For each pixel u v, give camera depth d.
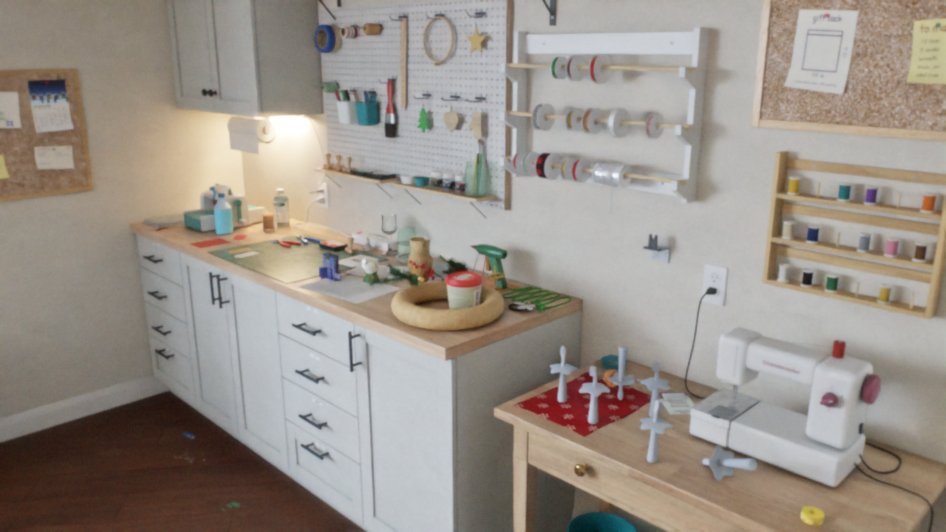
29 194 3.273
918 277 1.764
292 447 2.906
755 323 2.092
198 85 3.482
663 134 2.181
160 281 3.524
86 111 3.387
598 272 2.446
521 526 2.182
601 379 2.278
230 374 3.176
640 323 2.368
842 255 1.889
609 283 2.423
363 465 2.563
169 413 3.670
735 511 1.622
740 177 2.040
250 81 3.130
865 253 1.800
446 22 2.649
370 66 3.022
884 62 1.721
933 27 1.637
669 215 2.219
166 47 3.581
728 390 2.018
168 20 3.555
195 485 3.060
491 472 2.347
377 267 2.679
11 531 2.755
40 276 3.386
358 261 2.940
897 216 1.780
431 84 2.791
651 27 2.140
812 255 1.932
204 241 3.262
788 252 1.976
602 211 2.387
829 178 1.875
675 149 2.163
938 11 1.625
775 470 1.781
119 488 3.036
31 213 3.310
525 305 2.406
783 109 1.906
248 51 3.095
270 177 3.796
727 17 1.978
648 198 2.258
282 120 3.613
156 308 3.628
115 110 3.474
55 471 3.155
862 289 1.870
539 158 2.375
